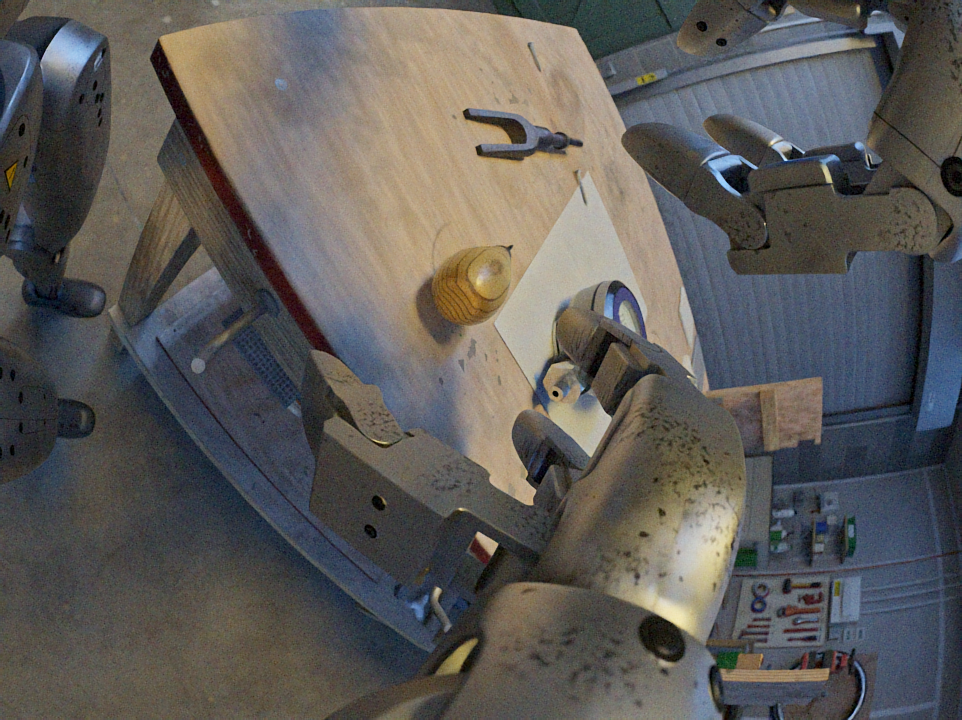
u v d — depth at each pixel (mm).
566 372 301
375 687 993
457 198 278
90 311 605
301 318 191
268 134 172
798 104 1556
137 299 406
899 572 1775
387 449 95
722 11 85
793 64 1435
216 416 557
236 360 595
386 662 1046
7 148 92
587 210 452
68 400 555
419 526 85
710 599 61
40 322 523
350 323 202
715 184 97
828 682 1496
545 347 338
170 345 512
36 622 382
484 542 256
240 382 596
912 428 2133
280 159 177
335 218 201
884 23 866
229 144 156
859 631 1680
